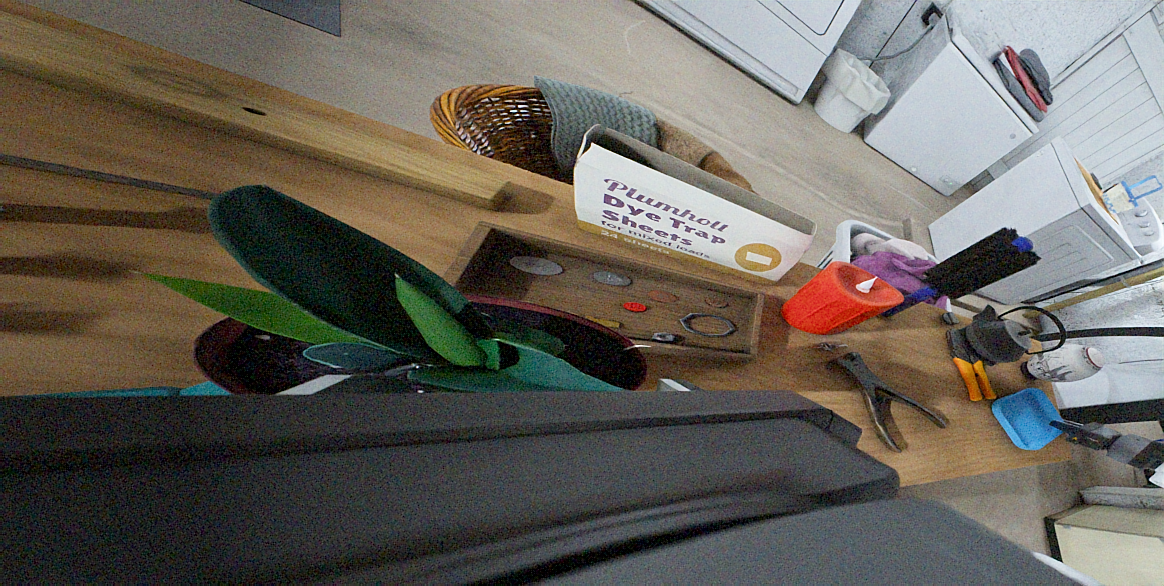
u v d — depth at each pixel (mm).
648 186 238
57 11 569
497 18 1011
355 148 205
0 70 155
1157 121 2309
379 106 778
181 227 169
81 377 143
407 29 863
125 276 156
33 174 151
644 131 728
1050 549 1821
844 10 1412
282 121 191
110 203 160
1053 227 1526
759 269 346
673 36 1436
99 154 163
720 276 347
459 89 551
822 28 1469
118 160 165
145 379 151
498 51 980
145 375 151
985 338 531
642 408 66
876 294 345
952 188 2537
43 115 157
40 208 150
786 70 1624
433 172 224
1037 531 1807
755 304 339
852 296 308
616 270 283
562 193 283
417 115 814
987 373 617
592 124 687
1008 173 1698
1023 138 2144
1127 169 2564
